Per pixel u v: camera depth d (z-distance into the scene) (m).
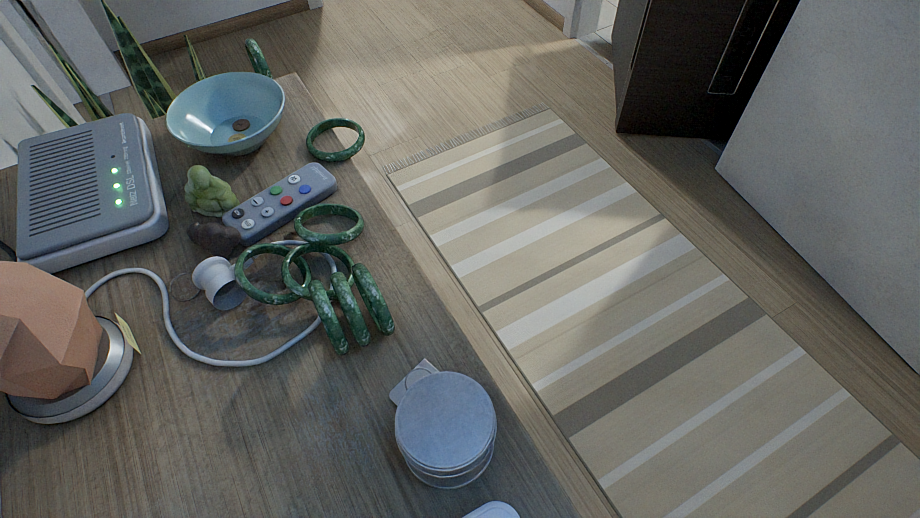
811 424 1.223
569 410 1.253
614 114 1.882
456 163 1.745
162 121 0.672
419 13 2.296
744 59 1.535
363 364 0.472
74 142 0.596
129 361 0.468
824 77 1.259
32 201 0.544
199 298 0.515
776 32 1.460
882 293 1.303
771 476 1.159
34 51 1.783
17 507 0.407
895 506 1.119
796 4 1.394
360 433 0.436
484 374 0.464
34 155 0.584
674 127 1.761
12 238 0.564
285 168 0.618
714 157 1.746
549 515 0.397
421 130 1.851
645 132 1.792
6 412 0.452
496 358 1.340
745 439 1.206
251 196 0.593
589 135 1.820
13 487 0.416
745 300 1.420
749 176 1.578
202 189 0.545
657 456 1.188
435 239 1.561
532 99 1.939
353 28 2.236
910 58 1.076
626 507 1.128
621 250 1.525
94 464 0.425
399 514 0.399
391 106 1.930
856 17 1.147
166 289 0.519
